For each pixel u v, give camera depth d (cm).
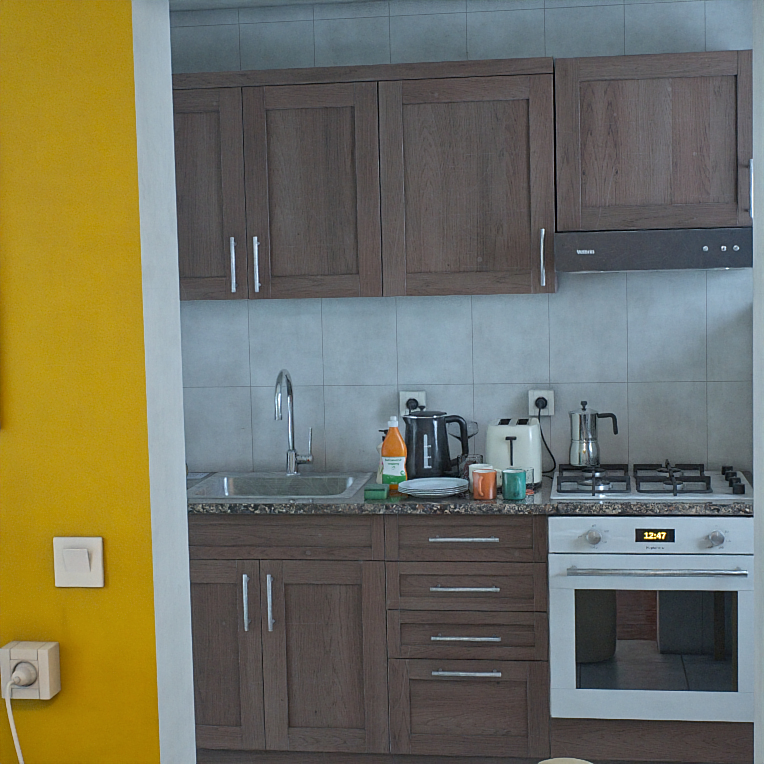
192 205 447.8
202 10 474.7
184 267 449.9
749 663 404.5
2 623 230.5
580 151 428.6
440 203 436.2
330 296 443.0
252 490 473.5
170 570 235.2
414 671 423.6
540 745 419.8
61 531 227.6
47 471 227.1
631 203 427.7
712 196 424.1
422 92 433.3
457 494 429.3
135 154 220.5
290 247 444.3
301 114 440.2
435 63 429.6
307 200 442.2
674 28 452.7
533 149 429.9
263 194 443.3
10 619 230.2
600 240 416.5
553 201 430.3
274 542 427.4
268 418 483.4
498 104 431.0
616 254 416.1
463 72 430.5
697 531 403.5
